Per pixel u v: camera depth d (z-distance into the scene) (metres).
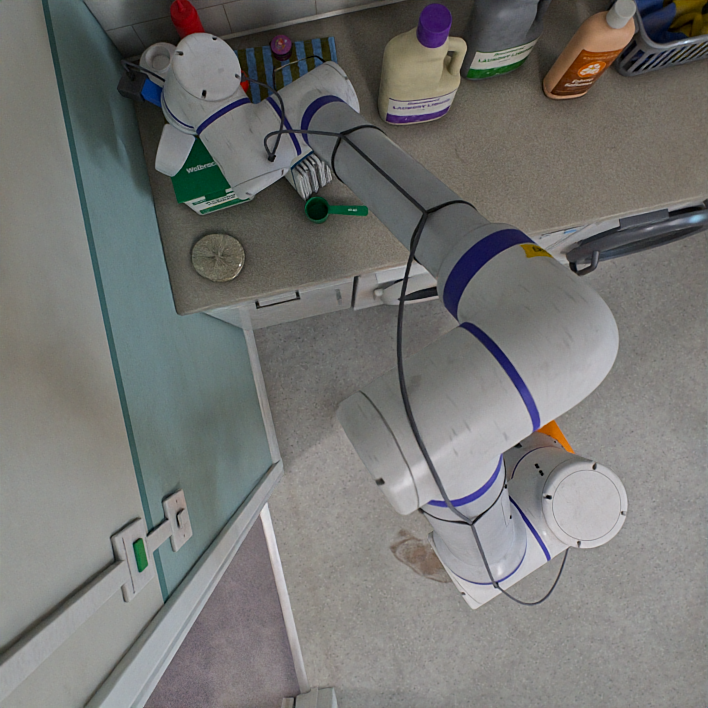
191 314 1.232
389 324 2.012
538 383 0.410
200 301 1.111
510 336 0.419
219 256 1.095
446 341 0.446
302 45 1.130
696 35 1.067
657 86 1.132
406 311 2.014
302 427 1.995
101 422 0.671
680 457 1.993
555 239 1.384
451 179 1.122
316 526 1.980
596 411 2.000
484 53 1.027
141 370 0.847
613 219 1.242
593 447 1.994
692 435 1.997
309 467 1.989
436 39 0.857
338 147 0.675
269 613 1.966
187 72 0.703
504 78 1.132
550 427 1.165
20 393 0.516
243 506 1.270
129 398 0.776
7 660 0.397
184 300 1.111
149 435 0.819
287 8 1.091
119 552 0.624
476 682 1.957
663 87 1.132
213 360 1.345
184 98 0.738
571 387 0.418
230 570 1.972
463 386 0.412
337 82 0.760
